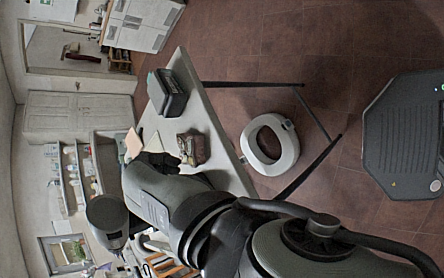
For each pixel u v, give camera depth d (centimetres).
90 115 229.7
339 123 81.3
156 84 36.1
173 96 33.9
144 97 267.2
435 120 35.4
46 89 189.9
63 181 163.2
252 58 123.2
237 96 130.6
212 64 152.3
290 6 104.2
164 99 33.6
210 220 8.9
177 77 41.0
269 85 70.4
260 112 115.9
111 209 15.3
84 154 216.0
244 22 130.1
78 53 286.7
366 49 73.6
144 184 12.7
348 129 77.8
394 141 45.6
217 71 147.3
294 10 102.3
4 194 65.9
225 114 137.9
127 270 132.4
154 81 37.0
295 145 89.4
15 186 95.4
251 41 124.6
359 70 76.0
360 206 66.3
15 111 152.3
